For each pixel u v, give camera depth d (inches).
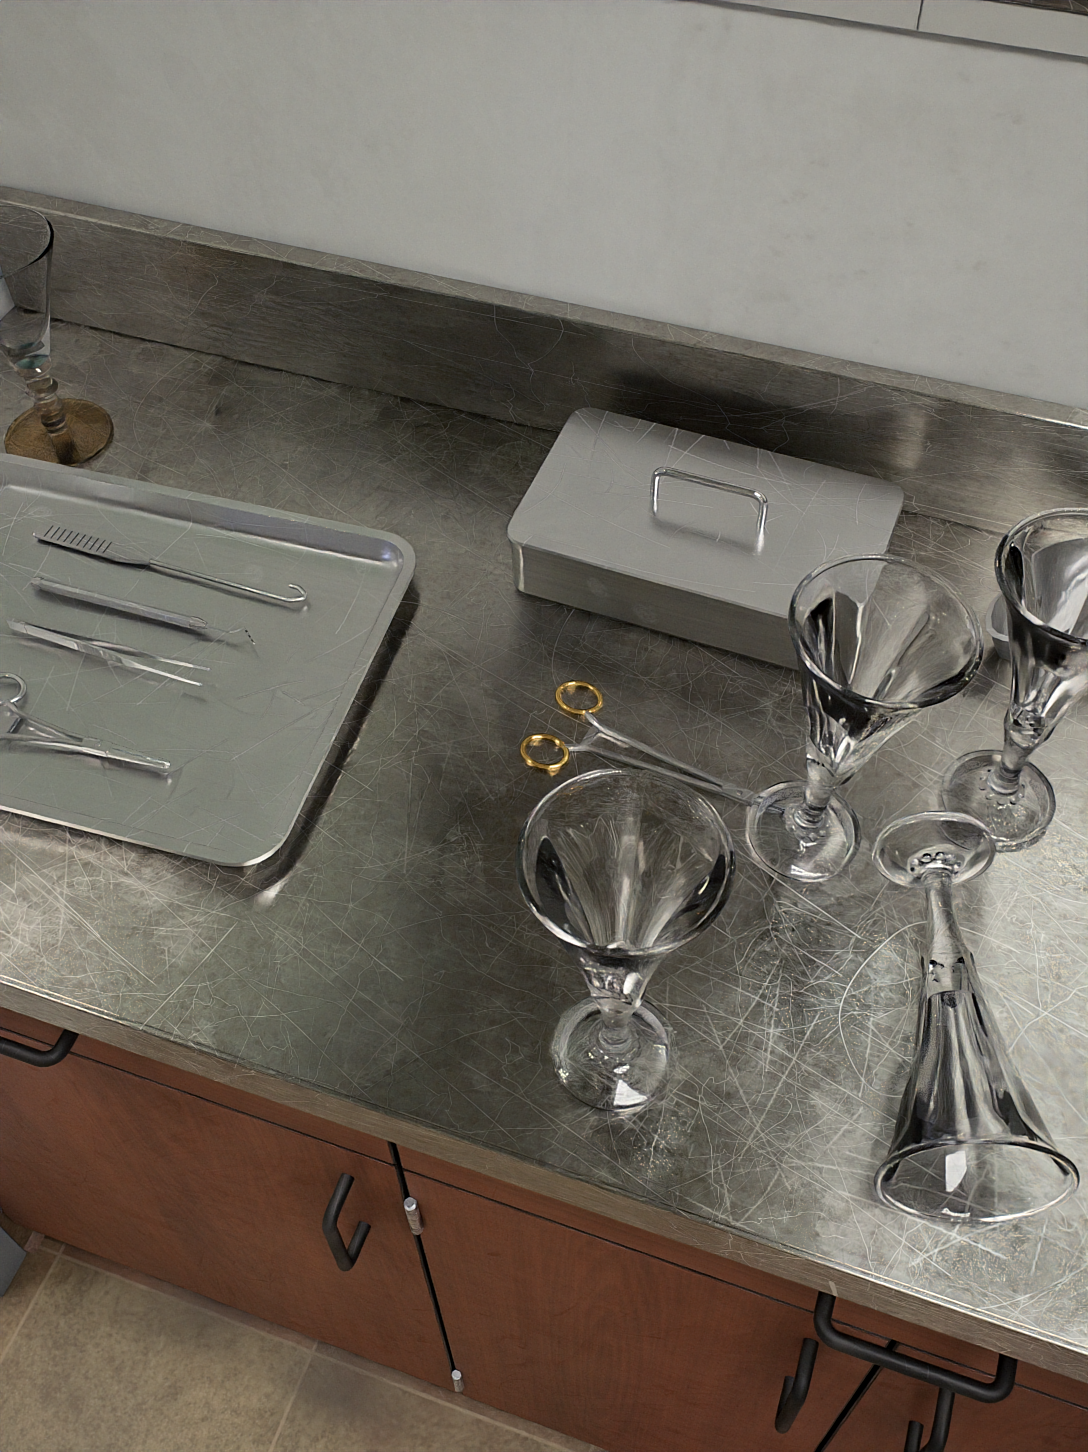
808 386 35.66
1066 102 29.24
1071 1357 25.31
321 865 31.26
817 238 33.53
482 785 32.52
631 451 36.24
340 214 37.73
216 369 41.67
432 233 37.19
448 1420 56.85
